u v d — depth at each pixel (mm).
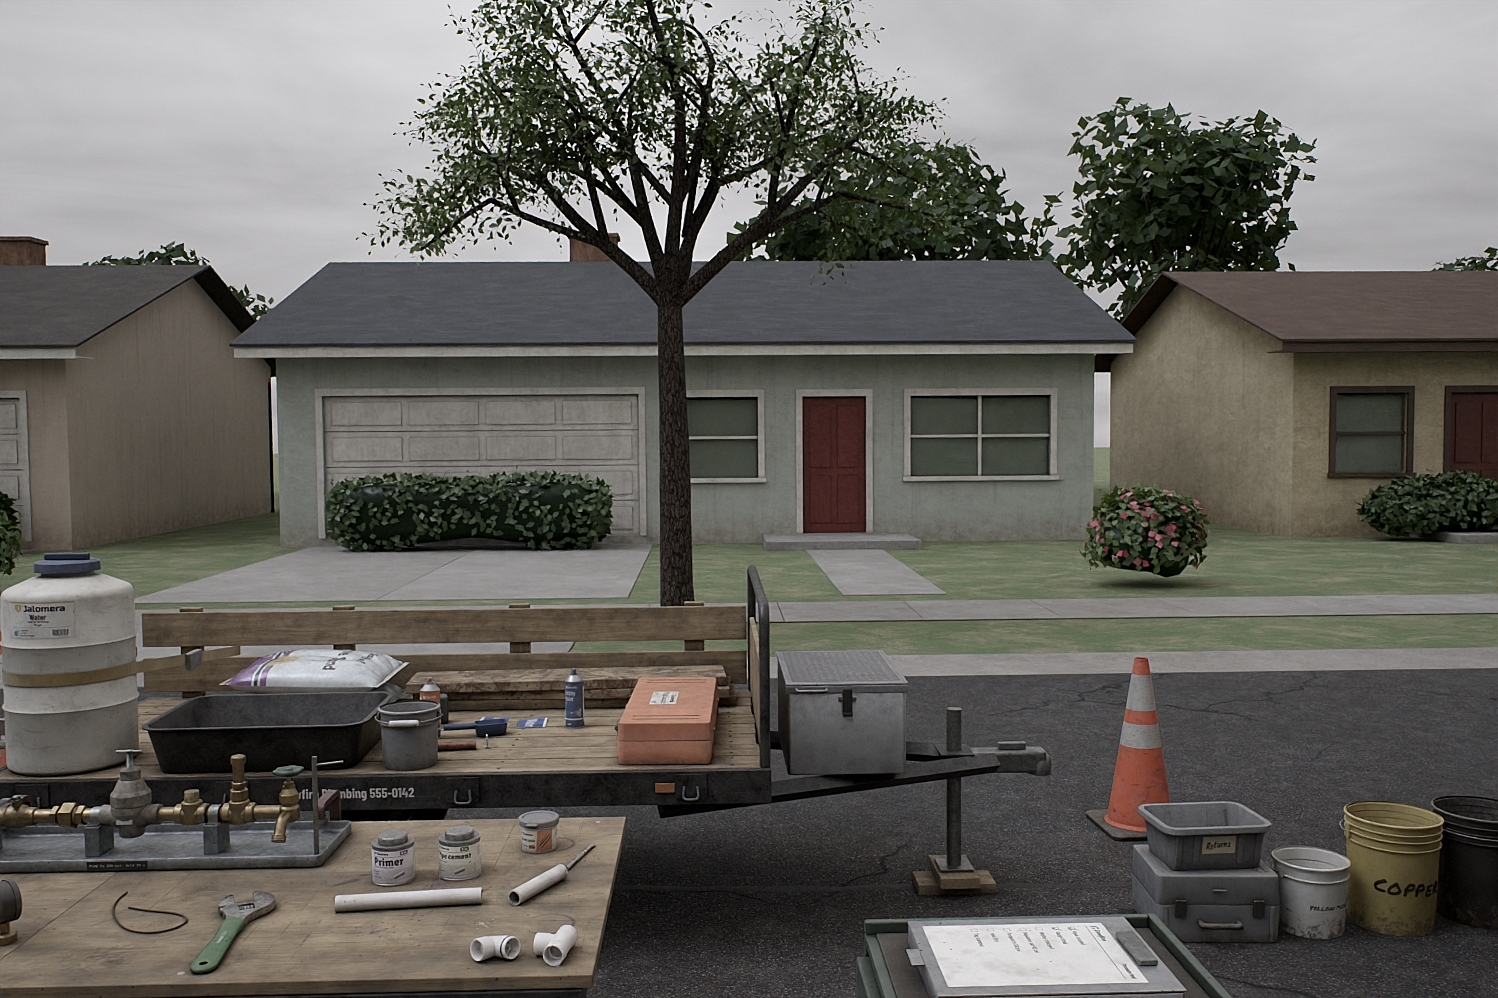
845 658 4616
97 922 2060
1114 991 1617
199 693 4972
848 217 10355
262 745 3856
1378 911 4097
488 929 2020
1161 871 4065
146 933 2010
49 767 3832
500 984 1845
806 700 4176
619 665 5004
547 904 2125
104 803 3805
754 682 4499
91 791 3802
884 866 4760
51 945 1969
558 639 4991
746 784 3870
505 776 3843
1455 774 5959
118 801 2361
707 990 3715
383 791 3832
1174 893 4025
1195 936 4031
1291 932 4098
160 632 4935
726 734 4319
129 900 2157
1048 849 4939
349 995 1835
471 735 4329
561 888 2199
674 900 4430
